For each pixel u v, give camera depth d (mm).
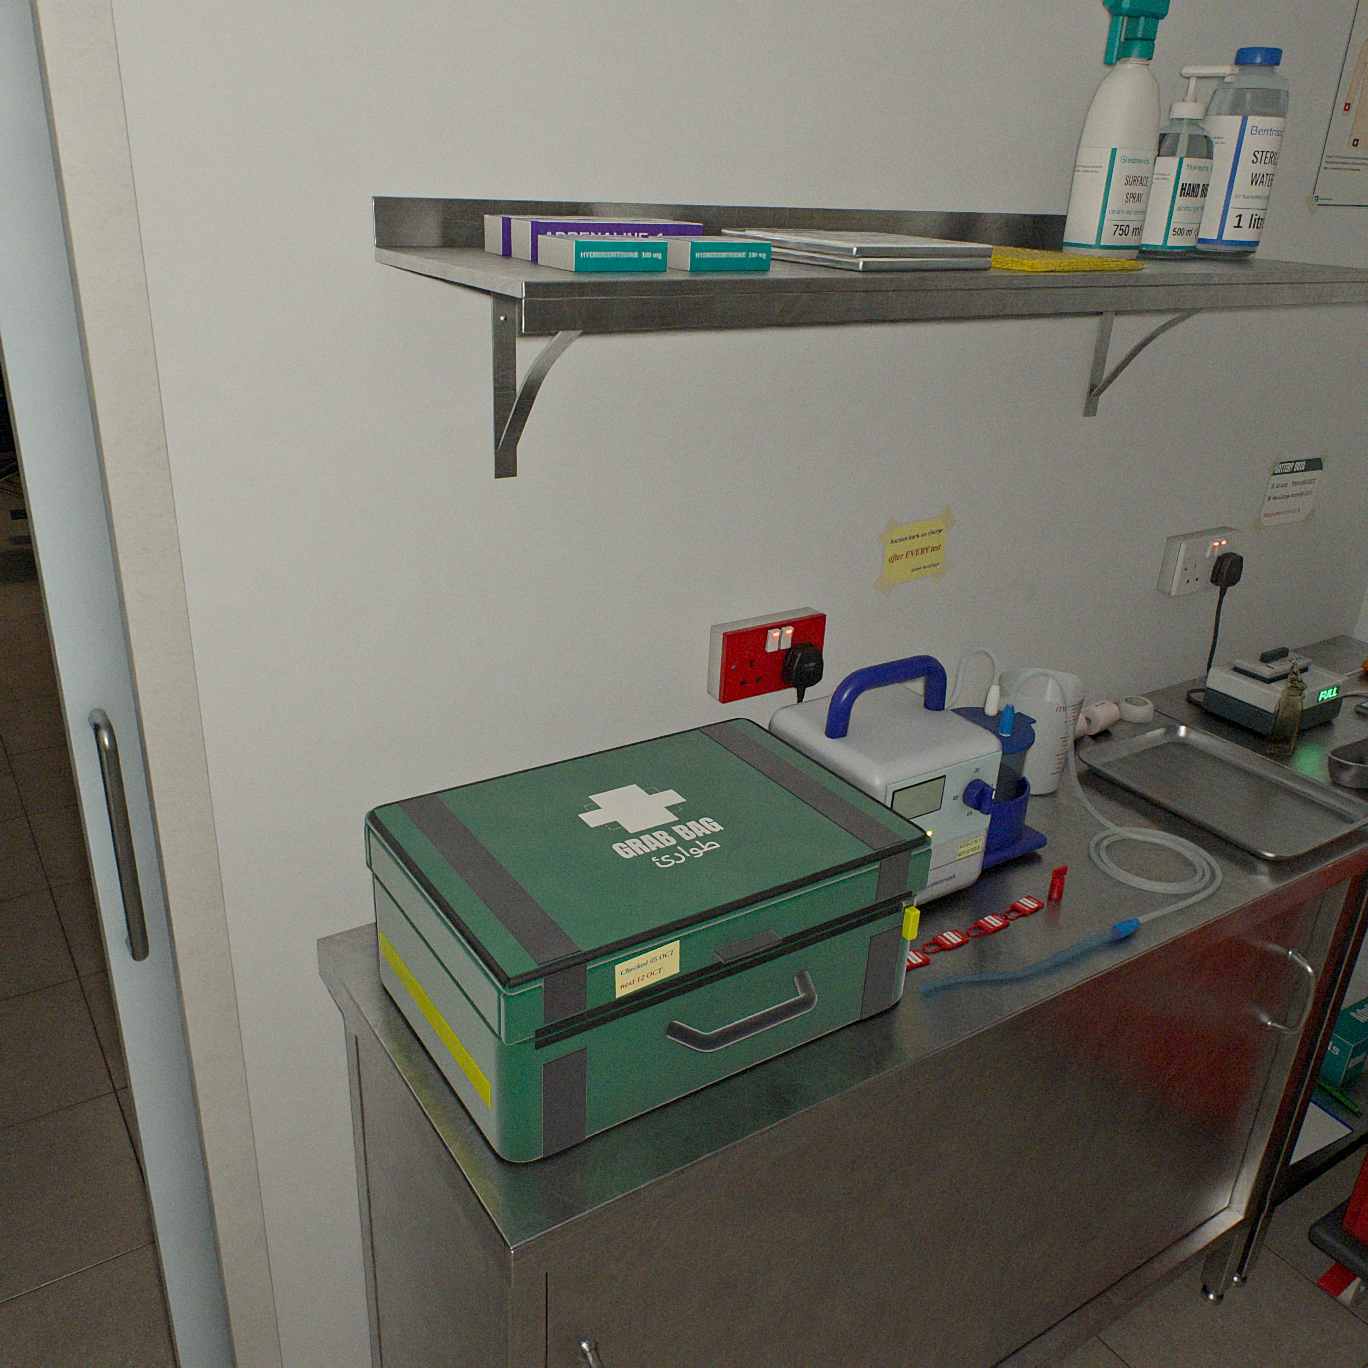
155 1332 1813
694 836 1095
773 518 1377
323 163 978
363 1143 1286
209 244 954
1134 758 1712
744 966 1029
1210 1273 1927
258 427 1025
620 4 1066
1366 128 1725
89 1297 1863
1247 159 1382
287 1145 1317
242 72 923
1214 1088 1675
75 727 1070
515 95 1044
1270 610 2065
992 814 1398
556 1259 933
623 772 1204
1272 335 1781
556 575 1244
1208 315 1681
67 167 875
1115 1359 1845
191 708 1071
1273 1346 1879
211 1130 1243
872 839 1103
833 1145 1156
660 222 1019
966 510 1551
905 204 1319
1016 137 1372
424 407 1100
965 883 1350
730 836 1099
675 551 1317
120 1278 1896
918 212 1326
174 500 1009
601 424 1209
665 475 1274
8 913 2763
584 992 935
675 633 1359
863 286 971
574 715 1322
